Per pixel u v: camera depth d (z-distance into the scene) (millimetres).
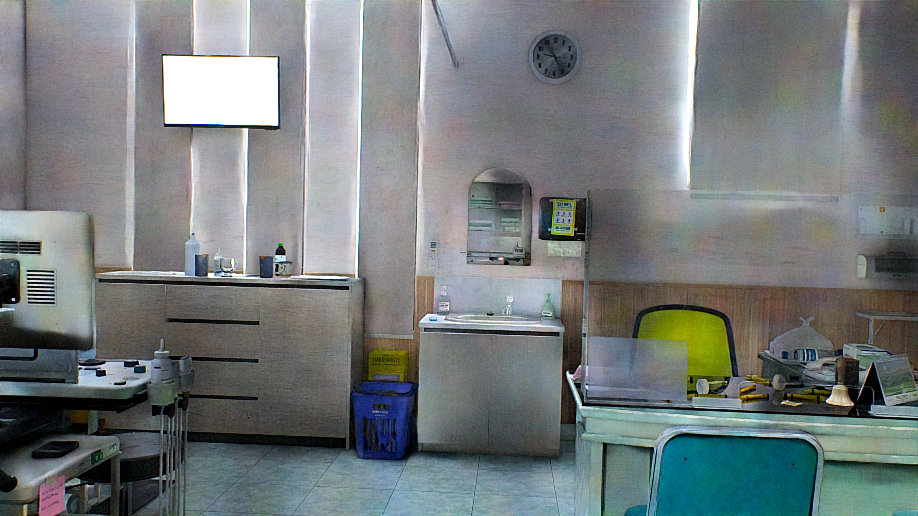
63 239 1994
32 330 2019
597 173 4894
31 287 2008
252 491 3855
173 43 5029
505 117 4922
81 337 2022
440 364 4550
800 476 1974
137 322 4652
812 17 4757
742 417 2438
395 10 4926
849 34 4766
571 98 4891
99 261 5132
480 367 4535
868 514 2618
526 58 4902
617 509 2644
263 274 4649
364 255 4985
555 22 4883
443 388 4554
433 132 4956
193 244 4708
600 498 2612
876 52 4759
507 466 4362
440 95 4946
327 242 5025
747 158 4807
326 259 5029
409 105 4938
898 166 4771
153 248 5078
